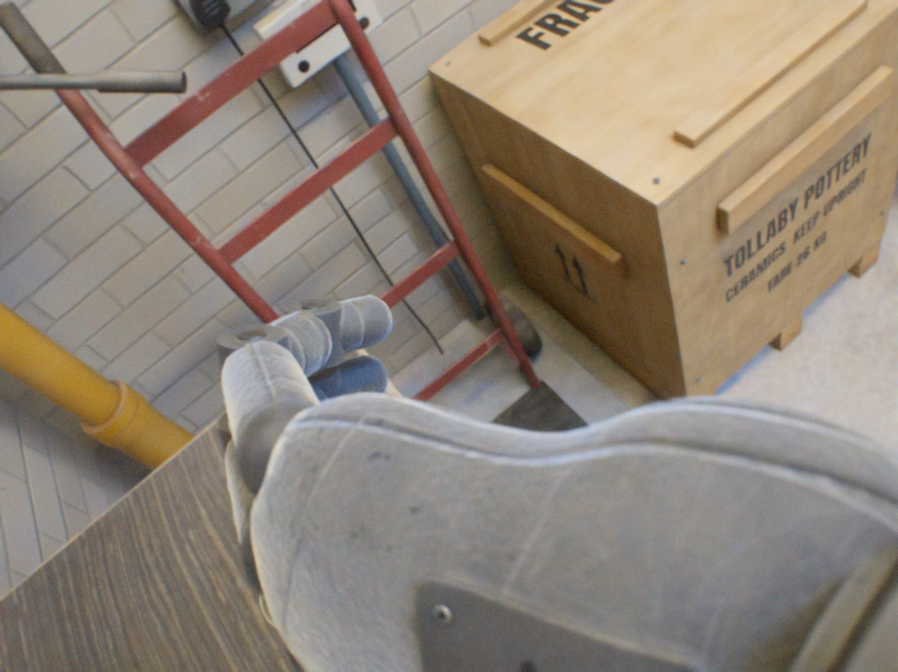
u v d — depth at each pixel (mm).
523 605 81
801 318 1439
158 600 624
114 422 1157
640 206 958
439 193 1101
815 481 69
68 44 984
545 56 1193
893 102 1122
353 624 102
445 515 89
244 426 118
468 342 1755
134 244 1237
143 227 1228
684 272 1057
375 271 1597
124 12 1002
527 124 1105
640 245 1048
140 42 1042
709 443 76
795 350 1473
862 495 68
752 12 1065
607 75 1103
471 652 88
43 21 946
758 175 998
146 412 1217
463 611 87
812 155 1025
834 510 67
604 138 1023
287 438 109
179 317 1381
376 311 189
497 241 1759
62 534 1120
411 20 1274
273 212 976
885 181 1287
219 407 1578
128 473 1525
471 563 86
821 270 1353
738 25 1059
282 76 1205
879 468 70
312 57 1130
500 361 1687
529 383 1622
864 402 1355
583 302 1501
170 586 628
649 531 74
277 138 1271
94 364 1333
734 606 69
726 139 935
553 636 79
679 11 1132
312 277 1508
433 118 1434
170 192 1218
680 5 1141
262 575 117
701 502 72
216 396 1554
